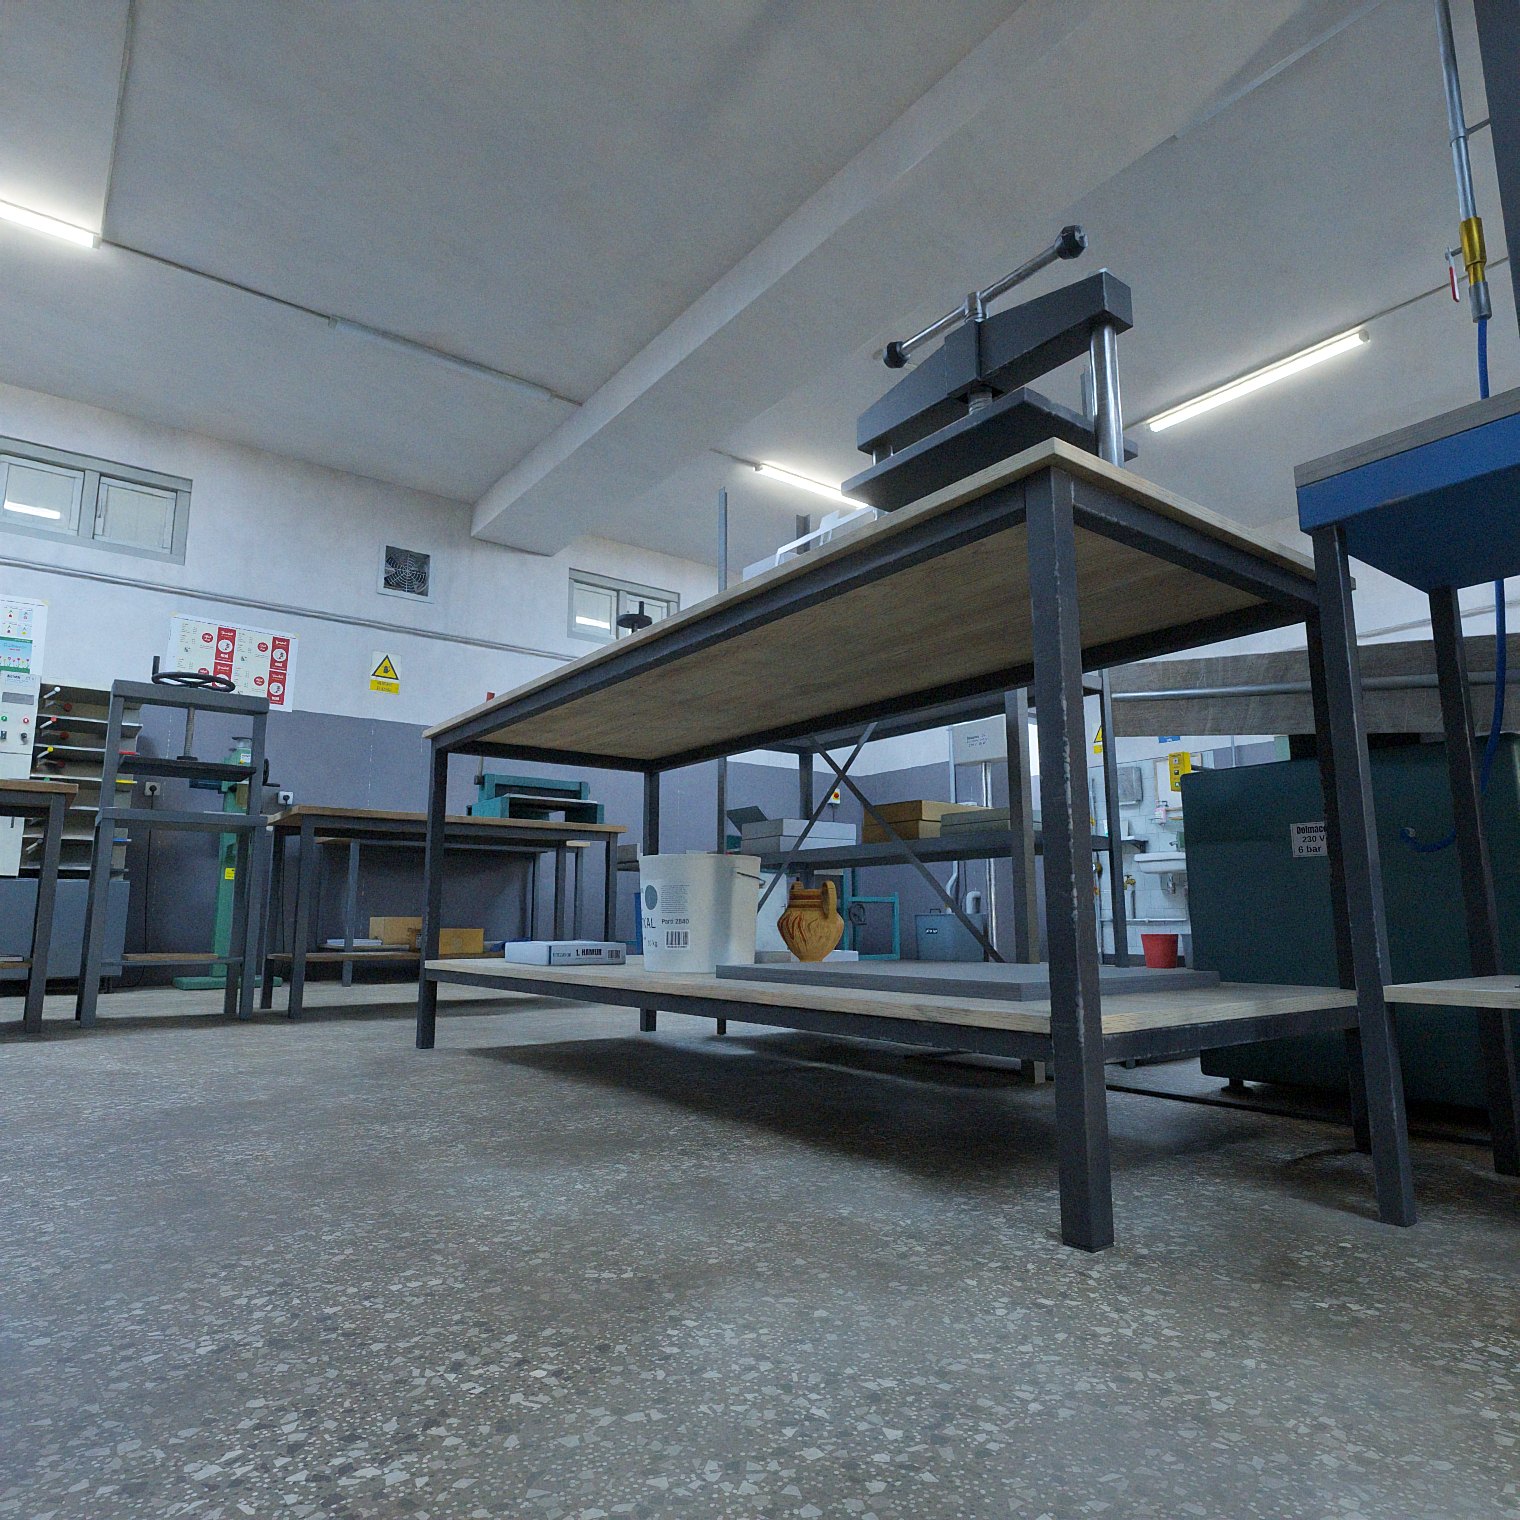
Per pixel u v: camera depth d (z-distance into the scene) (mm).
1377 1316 862
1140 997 1351
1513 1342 808
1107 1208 1048
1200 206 4107
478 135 3732
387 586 6859
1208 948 2035
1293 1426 674
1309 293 4677
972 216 3812
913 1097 1947
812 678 2184
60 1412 696
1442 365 5283
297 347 5103
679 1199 1230
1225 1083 2111
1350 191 4024
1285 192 4029
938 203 3743
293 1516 573
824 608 1698
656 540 7683
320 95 3551
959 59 3407
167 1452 643
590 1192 1263
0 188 3998
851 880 8718
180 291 4650
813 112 3628
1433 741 1909
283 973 5893
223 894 5491
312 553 6308
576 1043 2829
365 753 6345
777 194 4036
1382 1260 1005
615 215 4155
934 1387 731
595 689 2114
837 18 3251
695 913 2041
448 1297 909
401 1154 1472
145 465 5801
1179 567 1504
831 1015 1387
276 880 4080
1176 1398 714
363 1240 1073
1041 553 1163
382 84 3505
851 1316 864
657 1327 841
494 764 6861
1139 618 1756
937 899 8050
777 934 6969
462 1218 1152
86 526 5621
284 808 6014
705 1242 1064
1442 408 5725
